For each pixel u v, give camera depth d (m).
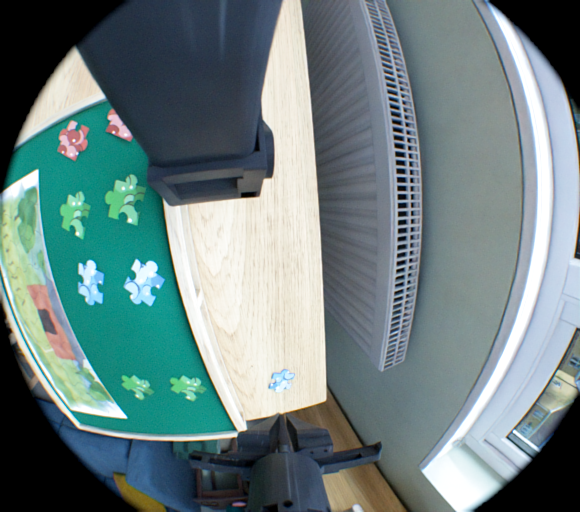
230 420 0.248
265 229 0.250
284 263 0.267
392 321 0.370
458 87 0.213
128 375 0.186
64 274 0.140
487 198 0.230
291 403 0.328
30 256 0.112
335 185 0.505
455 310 0.310
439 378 0.339
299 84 0.220
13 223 0.090
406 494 0.361
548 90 0.130
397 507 0.338
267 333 0.281
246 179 0.104
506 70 0.128
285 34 0.194
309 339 0.305
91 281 0.154
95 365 0.167
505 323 0.214
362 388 0.688
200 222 0.225
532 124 0.131
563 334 0.185
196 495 0.747
